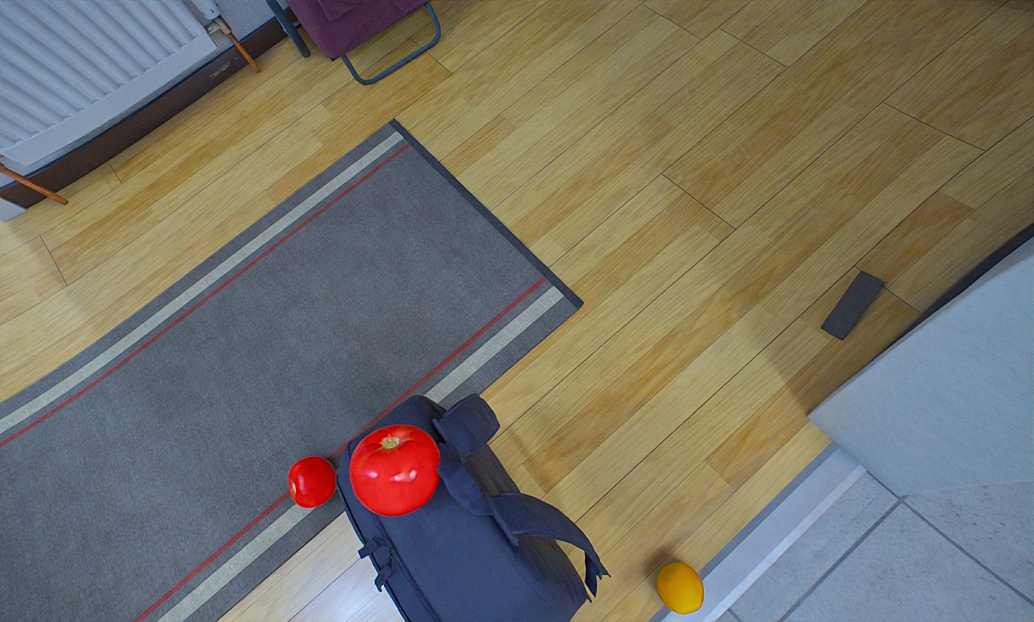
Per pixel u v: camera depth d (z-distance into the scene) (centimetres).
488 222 118.1
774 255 104.1
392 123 134.6
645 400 97.6
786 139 113.6
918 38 117.4
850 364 93.9
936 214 101.6
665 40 130.1
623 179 116.9
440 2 150.0
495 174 123.5
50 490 111.3
